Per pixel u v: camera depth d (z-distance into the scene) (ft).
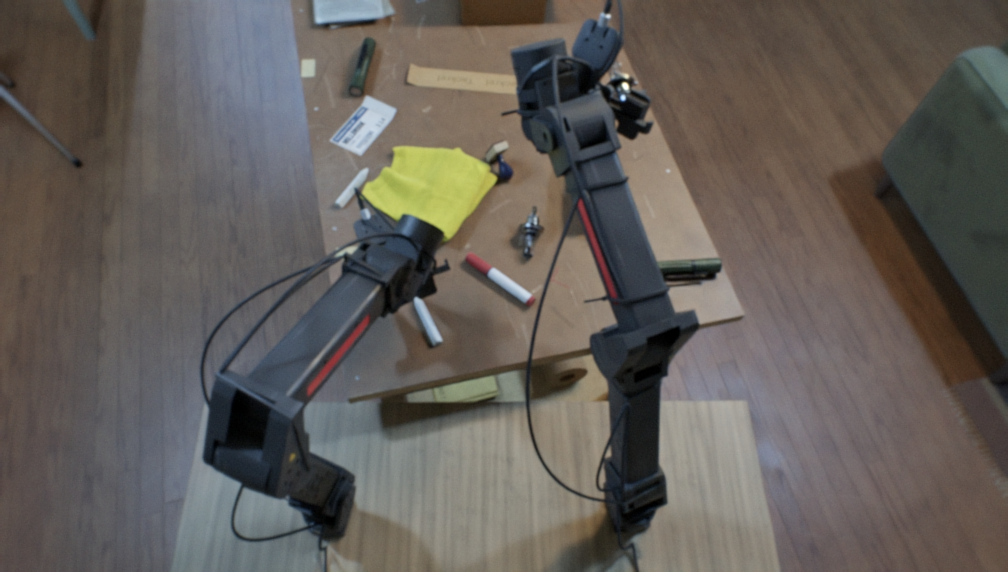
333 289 2.510
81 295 6.686
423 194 3.877
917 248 7.401
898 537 5.921
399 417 3.607
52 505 5.737
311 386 2.279
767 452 6.234
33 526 5.651
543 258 3.801
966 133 6.153
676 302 3.703
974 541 5.933
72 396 6.195
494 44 4.597
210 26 8.553
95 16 8.546
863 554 5.840
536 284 3.718
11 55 8.167
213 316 6.642
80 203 7.200
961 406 6.537
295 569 3.228
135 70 8.141
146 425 6.098
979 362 6.772
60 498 5.767
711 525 3.412
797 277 7.156
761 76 8.561
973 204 6.238
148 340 6.491
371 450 3.516
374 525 3.340
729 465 3.562
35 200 7.193
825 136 8.124
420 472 3.474
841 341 6.816
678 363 6.622
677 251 3.862
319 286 6.852
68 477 5.852
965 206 6.329
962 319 6.999
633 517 3.183
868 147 8.071
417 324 3.571
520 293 3.625
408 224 2.897
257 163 7.558
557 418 3.644
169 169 7.465
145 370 6.345
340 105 4.275
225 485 3.400
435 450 3.531
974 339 6.893
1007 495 6.142
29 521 5.668
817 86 8.520
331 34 4.574
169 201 7.263
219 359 6.431
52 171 7.381
